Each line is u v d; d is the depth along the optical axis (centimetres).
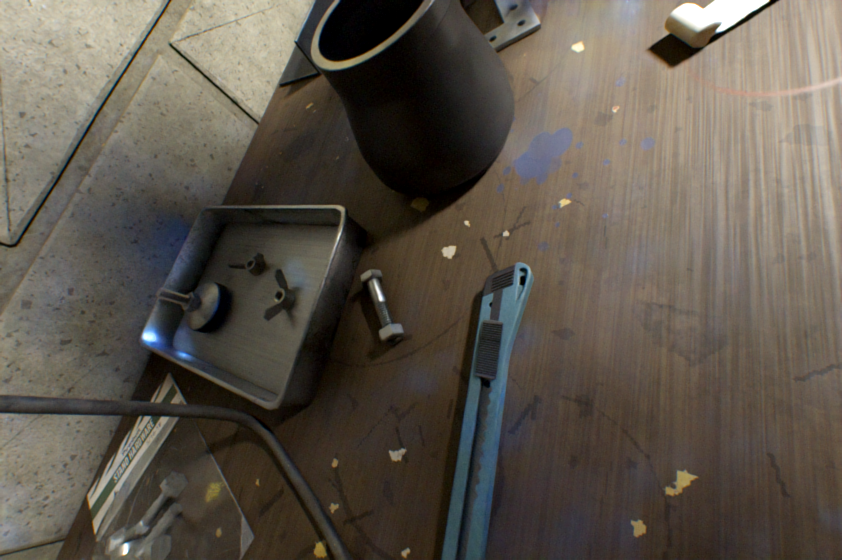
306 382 19.3
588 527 12.3
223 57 33.7
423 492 15.4
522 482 13.8
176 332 28.8
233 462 21.1
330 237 24.2
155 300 30.4
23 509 24.4
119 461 26.1
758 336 12.1
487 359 15.2
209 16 32.2
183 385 26.3
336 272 20.6
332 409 19.2
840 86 13.7
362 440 17.7
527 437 14.3
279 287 24.7
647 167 16.1
